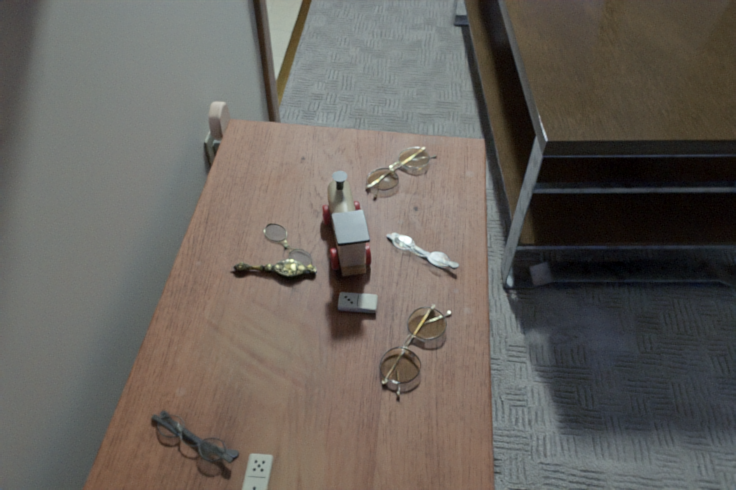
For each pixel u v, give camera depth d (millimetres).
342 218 836
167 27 934
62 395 731
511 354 1383
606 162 1549
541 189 1254
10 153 600
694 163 1552
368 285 866
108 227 802
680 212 1444
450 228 938
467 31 2218
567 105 1229
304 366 783
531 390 1329
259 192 977
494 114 1661
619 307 1472
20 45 603
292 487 689
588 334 1422
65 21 673
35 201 644
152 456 708
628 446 1257
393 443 722
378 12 2285
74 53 694
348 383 770
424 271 884
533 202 1455
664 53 1349
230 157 1026
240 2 1287
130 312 888
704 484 1214
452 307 846
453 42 2172
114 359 853
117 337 855
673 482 1214
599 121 1199
